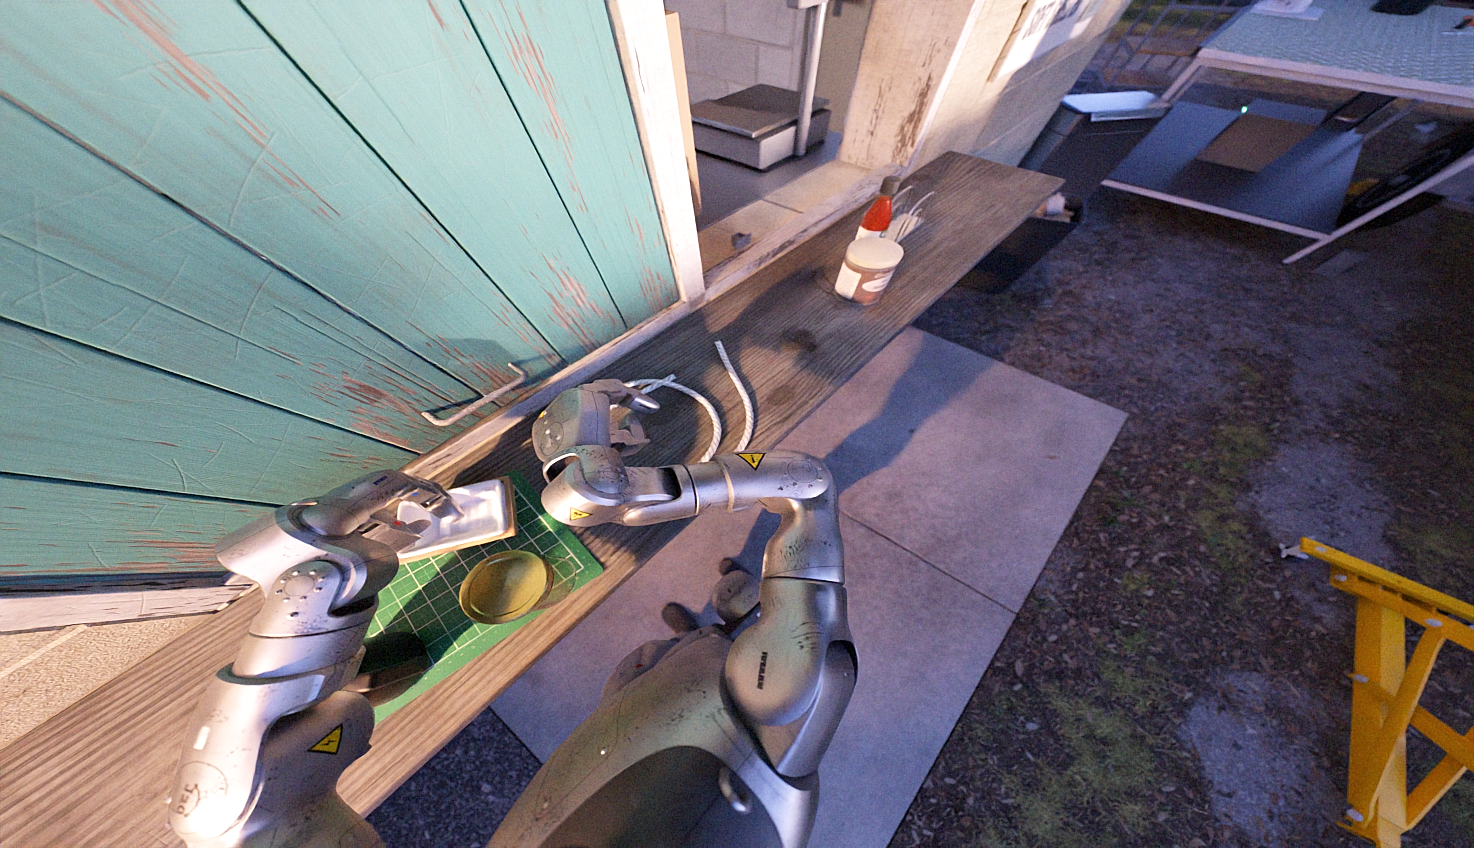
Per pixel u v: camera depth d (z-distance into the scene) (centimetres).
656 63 36.2
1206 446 152.6
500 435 55.7
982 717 106.0
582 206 41.9
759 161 94.9
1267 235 231.8
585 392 33.7
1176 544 131.8
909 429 156.7
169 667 40.3
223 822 20.8
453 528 46.0
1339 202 212.5
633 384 59.5
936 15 70.0
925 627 117.9
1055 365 175.5
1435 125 317.6
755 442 55.1
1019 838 93.4
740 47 195.1
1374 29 189.2
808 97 88.2
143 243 23.3
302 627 24.5
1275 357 178.4
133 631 38.3
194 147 22.3
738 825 20.0
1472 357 178.7
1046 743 103.1
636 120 39.9
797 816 21.1
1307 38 180.9
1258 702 108.0
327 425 38.8
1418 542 132.3
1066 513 137.6
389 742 37.0
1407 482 144.4
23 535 28.4
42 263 21.4
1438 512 138.1
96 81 19.0
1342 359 177.8
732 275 71.8
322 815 23.2
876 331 67.3
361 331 35.0
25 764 36.1
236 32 20.8
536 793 24.0
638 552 46.8
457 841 92.9
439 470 52.9
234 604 43.5
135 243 23.1
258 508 39.5
